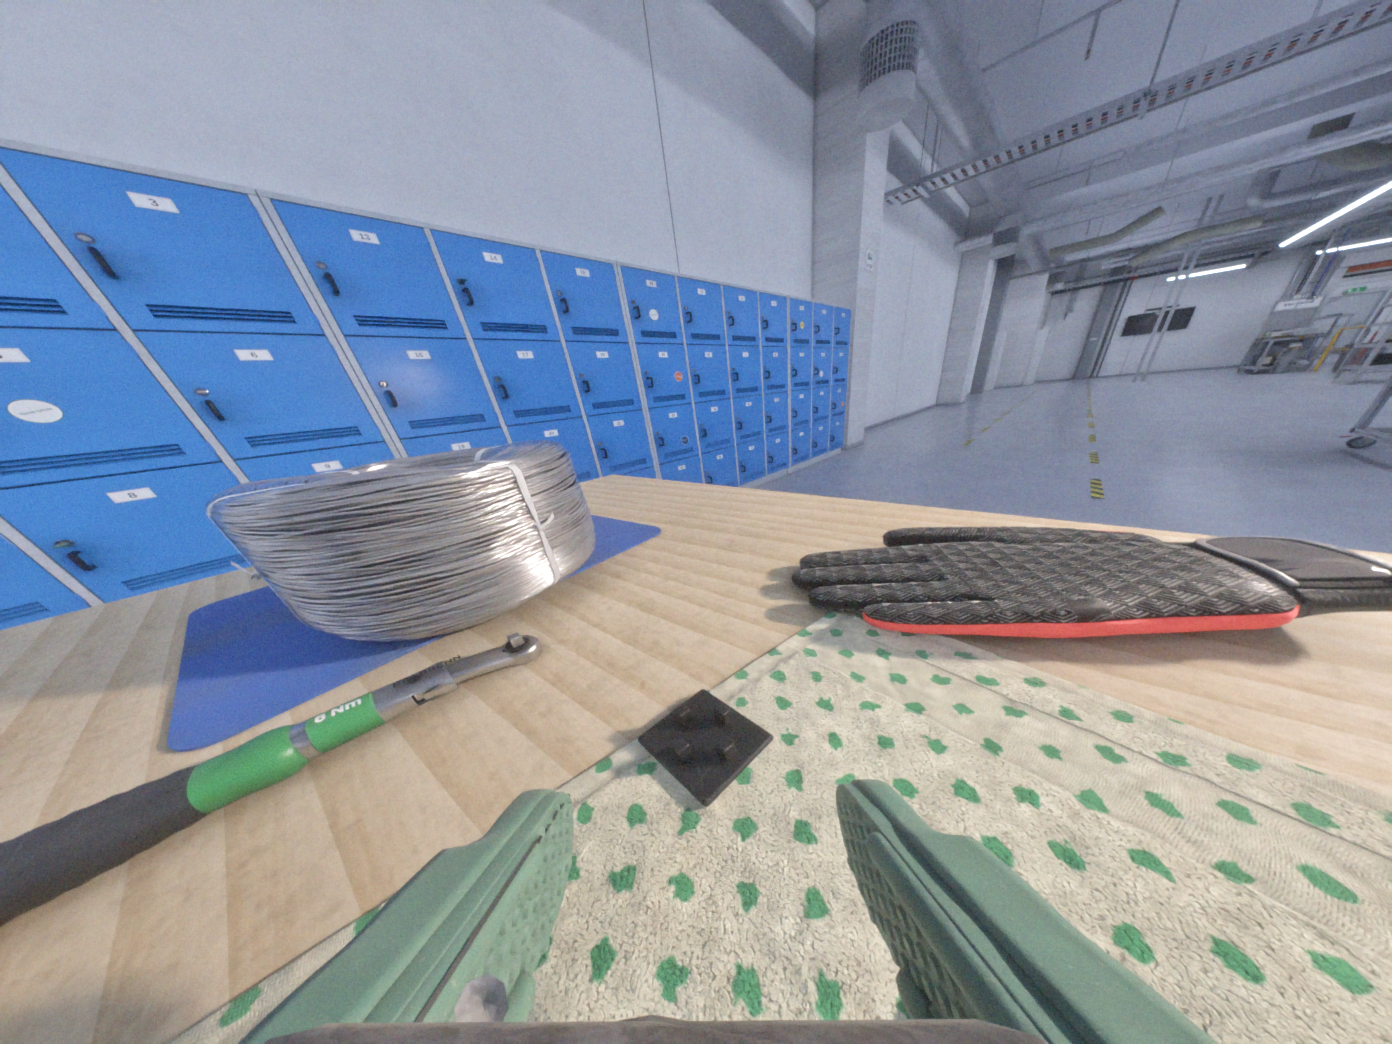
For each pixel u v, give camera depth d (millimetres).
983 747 139
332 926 109
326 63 1315
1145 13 3242
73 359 863
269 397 1088
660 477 2279
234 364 1029
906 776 132
